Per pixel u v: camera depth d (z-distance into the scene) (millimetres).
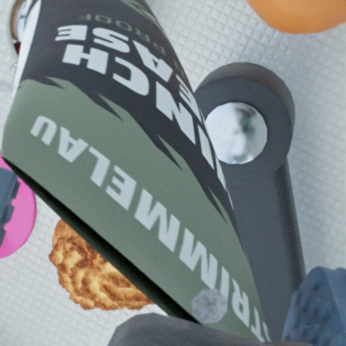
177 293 100
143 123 122
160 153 120
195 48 348
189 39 348
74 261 356
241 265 124
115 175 107
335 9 288
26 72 122
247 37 343
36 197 379
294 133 348
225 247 121
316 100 343
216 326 104
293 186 353
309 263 359
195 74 351
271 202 309
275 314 324
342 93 340
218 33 345
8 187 113
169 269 105
